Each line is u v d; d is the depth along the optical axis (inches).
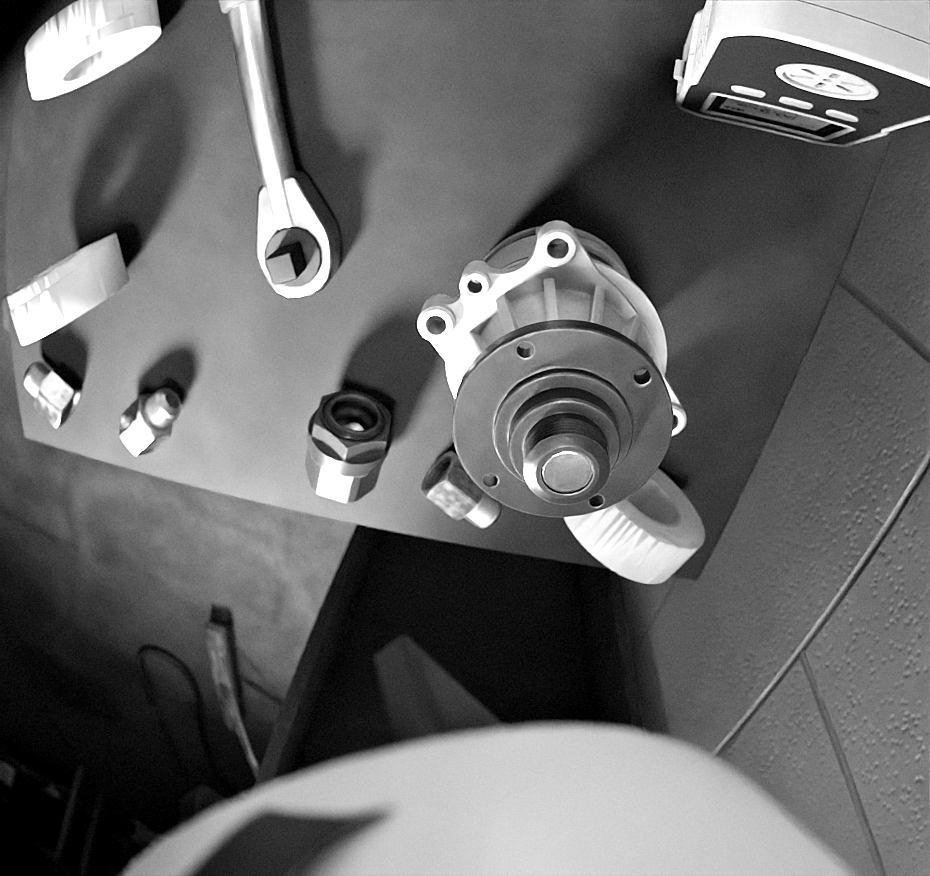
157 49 7.83
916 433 13.85
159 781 92.11
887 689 12.55
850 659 14.11
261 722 79.62
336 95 9.12
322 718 21.02
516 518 14.06
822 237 11.38
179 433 12.04
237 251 10.28
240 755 84.96
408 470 13.14
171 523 59.67
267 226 9.55
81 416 11.43
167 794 95.24
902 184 15.74
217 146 9.16
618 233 11.05
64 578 62.65
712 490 14.20
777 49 5.19
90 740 84.95
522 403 7.55
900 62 4.70
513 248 10.01
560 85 9.56
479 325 8.83
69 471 54.58
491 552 32.38
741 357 12.56
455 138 9.85
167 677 73.66
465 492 12.34
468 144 9.93
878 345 15.94
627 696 22.53
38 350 10.38
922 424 13.70
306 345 11.45
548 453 7.03
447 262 10.99
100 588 63.93
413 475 13.22
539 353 7.37
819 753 14.02
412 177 10.11
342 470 11.09
